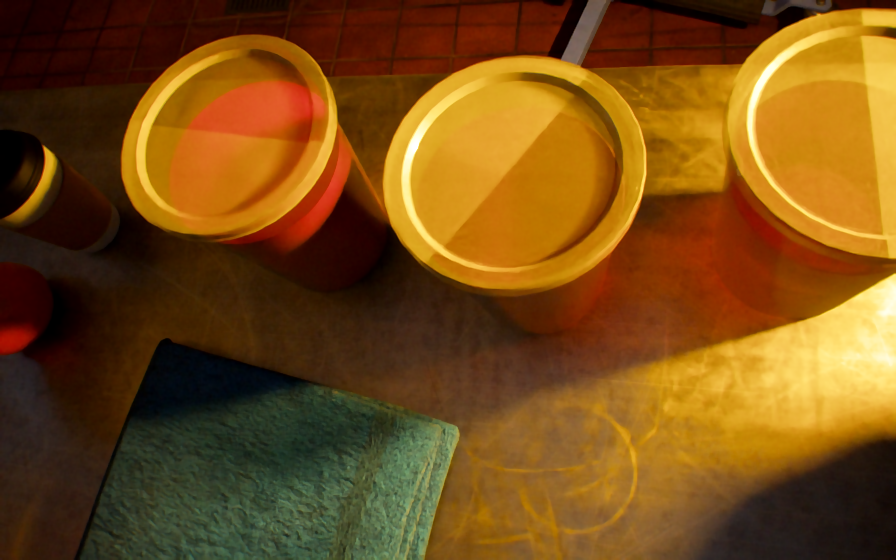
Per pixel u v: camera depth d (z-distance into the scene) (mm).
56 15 2002
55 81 1901
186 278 480
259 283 466
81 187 461
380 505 375
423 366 419
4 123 580
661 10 1528
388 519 371
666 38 1501
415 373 418
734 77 439
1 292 454
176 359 435
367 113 495
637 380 387
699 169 422
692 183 420
